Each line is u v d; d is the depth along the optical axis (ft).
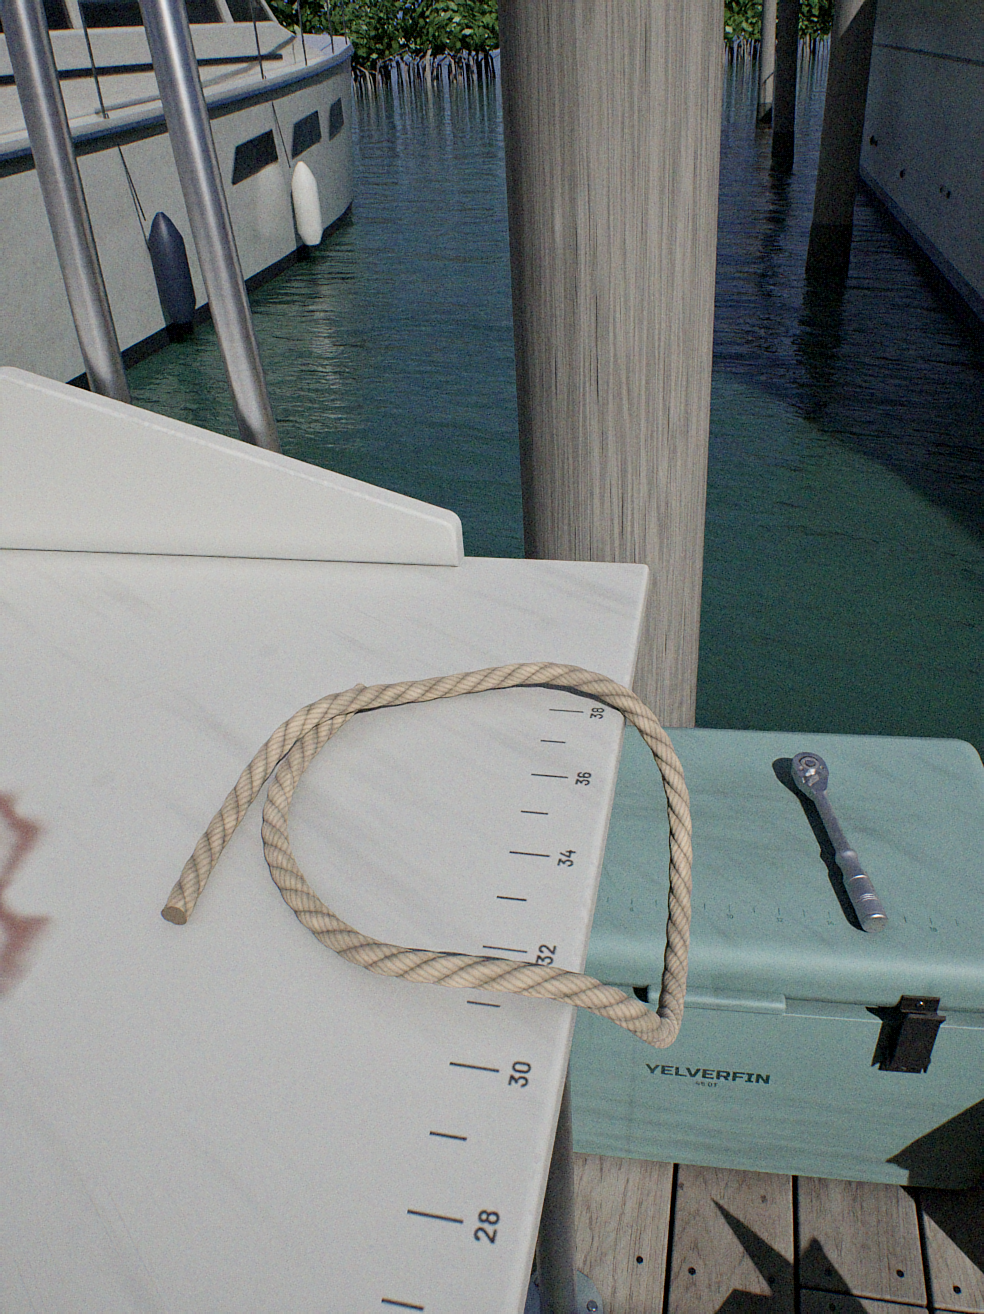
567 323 4.500
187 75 1.755
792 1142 3.654
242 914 1.268
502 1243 0.893
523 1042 1.077
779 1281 3.492
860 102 22.071
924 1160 3.589
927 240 23.265
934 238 22.457
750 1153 3.736
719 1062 3.460
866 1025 3.231
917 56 24.752
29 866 1.370
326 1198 0.940
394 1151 0.978
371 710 1.639
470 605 1.917
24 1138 1.012
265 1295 0.865
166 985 1.177
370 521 2.041
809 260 24.283
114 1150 0.996
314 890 1.297
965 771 3.841
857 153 22.692
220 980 1.178
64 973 1.201
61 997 1.170
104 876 1.344
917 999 3.112
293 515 2.074
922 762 3.907
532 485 5.144
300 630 1.881
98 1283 0.881
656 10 3.787
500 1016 1.109
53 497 2.187
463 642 1.802
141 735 1.623
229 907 1.280
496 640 1.800
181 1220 0.929
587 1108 3.743
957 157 20.221
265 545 2.131
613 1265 3.588
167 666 1.803
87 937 1.250
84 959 1.219
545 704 1.619
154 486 2.111
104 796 1.493
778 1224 3.668
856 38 21.323
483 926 1.224
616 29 3.810
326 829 1.397
